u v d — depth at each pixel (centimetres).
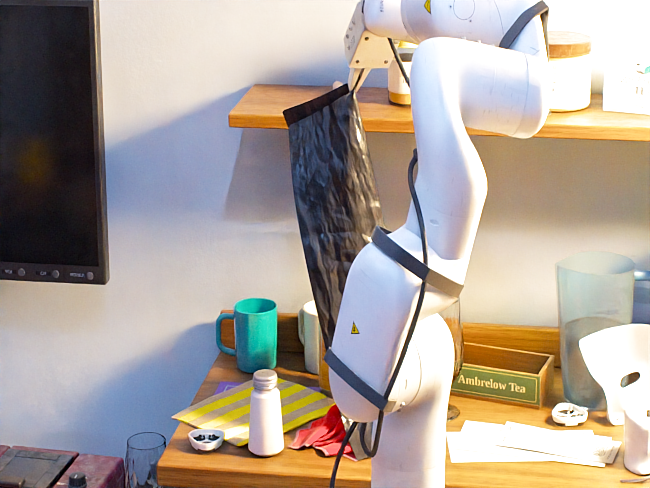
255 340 279.2
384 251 184.4
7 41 276.8
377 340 186.3
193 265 293.2
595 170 276.9
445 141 183.1
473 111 186.8
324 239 250.7
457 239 187.9
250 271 291.7
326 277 251.2
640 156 275.0
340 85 271.6
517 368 275.5
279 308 292.4
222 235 291.0
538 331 281.5
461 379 270.2
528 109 187.4
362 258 186.5
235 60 283.0
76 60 275.5
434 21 194.3
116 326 298.6
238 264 291.7
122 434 303.6
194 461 249.0
